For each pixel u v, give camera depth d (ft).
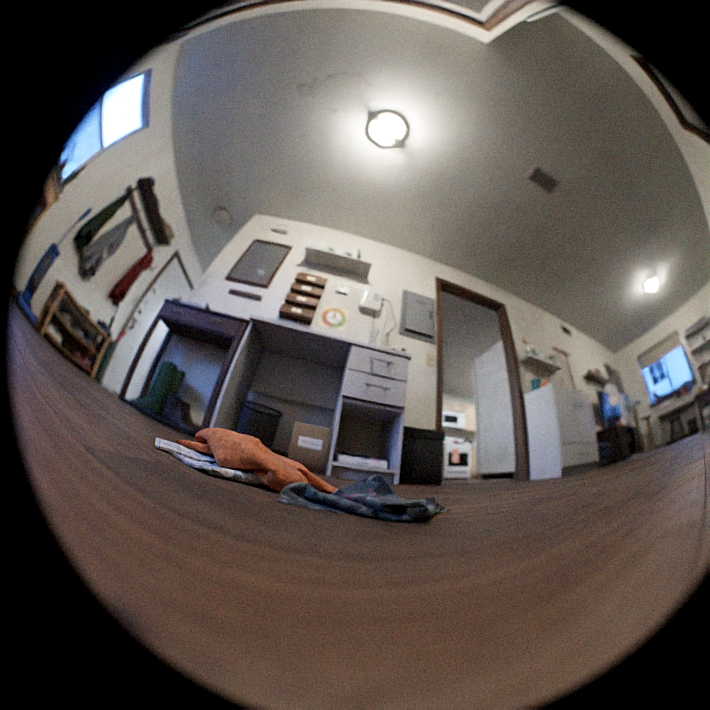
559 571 0.175
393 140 4.838
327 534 0.411
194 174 5.052
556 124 3.332
